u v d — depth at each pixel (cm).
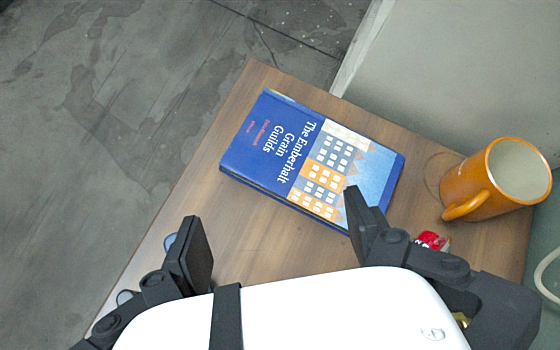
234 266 41.4
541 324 41.2
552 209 47.4
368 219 15.1
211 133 46.8
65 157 131.1
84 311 114.8
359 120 51.0
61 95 139.3
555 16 33.4
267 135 45.4
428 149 51.1
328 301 10.6
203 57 155.4
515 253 47.4
